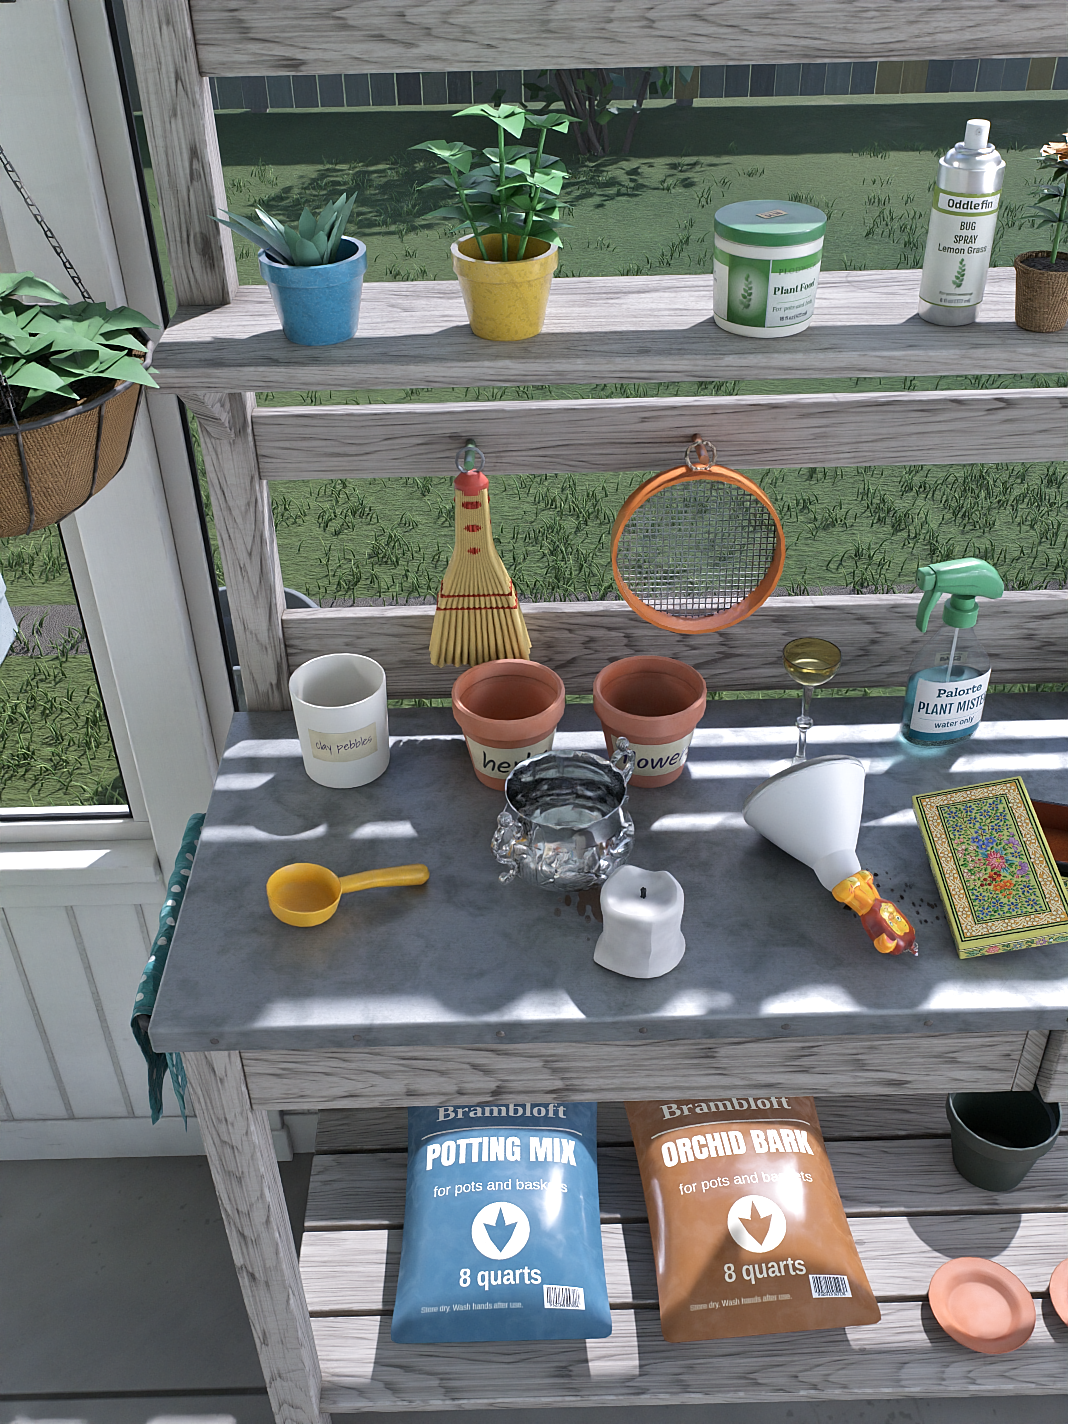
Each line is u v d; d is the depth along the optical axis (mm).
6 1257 1989
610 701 1406
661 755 1364
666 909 1153
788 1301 1600
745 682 1525
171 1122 2074
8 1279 1961
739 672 1517
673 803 1380
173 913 1421
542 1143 1747
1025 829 1258
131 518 1466
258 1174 1306
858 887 1199
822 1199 1684
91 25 1216
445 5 1123
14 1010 1933
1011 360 1142
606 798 1332
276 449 1351
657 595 3372
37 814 1764
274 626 1460
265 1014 1168
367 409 1336
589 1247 1657
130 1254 1989
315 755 1388
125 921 1835
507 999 1177
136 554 1492
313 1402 1555
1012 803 1282
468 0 1122
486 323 1162
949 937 1225
